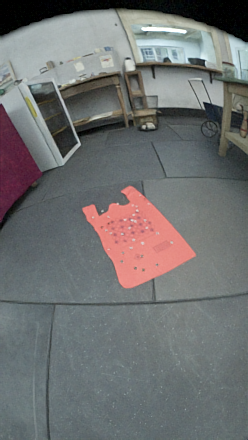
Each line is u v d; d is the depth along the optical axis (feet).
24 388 1.350
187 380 1.136
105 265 1.872
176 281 1.596
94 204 2.444
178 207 2.045
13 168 2.479
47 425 1.098
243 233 1.641
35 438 0.986
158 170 2.573
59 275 1.958
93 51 1.760
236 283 1.414
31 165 2.829
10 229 2.810
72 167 3.425
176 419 0.963
